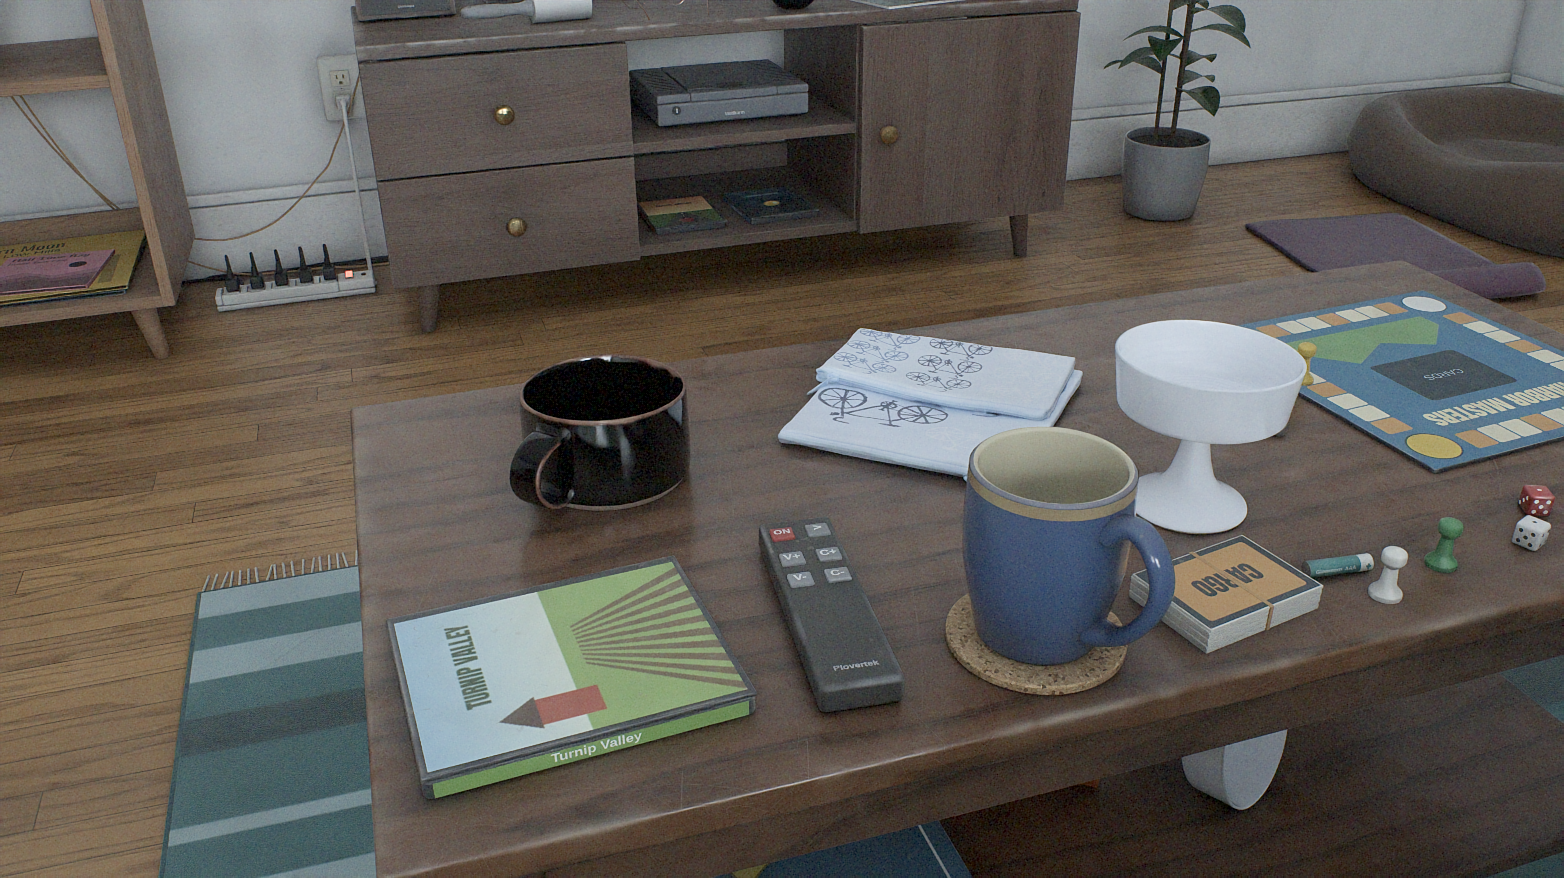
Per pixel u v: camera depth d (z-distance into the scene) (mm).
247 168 2520
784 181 2663
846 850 897
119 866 1176
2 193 2400
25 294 2106
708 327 2306
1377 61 3239
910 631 716
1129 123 3075
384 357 2208
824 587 723
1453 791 1011
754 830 670
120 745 1326
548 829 585
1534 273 2378
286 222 2573
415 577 770
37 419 2012
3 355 2242
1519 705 1102
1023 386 960
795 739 638
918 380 975
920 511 831
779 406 970
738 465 889
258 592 1565
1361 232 2687
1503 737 1066
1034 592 643
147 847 1197
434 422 954
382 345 2254
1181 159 2724
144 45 2213
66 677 1428
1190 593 717
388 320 2357
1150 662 688
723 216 2413
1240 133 3186
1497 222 2639
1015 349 1011
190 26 2375
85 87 1958
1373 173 2952
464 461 899
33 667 1444
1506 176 2606
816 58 2485
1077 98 3022
